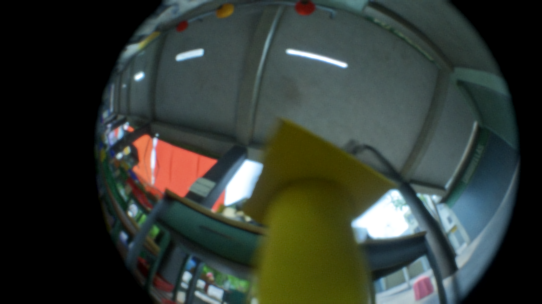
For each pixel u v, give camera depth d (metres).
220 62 2.046
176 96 2.283
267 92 2.459
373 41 1.819
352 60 2.098
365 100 2.489
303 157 0.211
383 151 3.043
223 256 0.242
